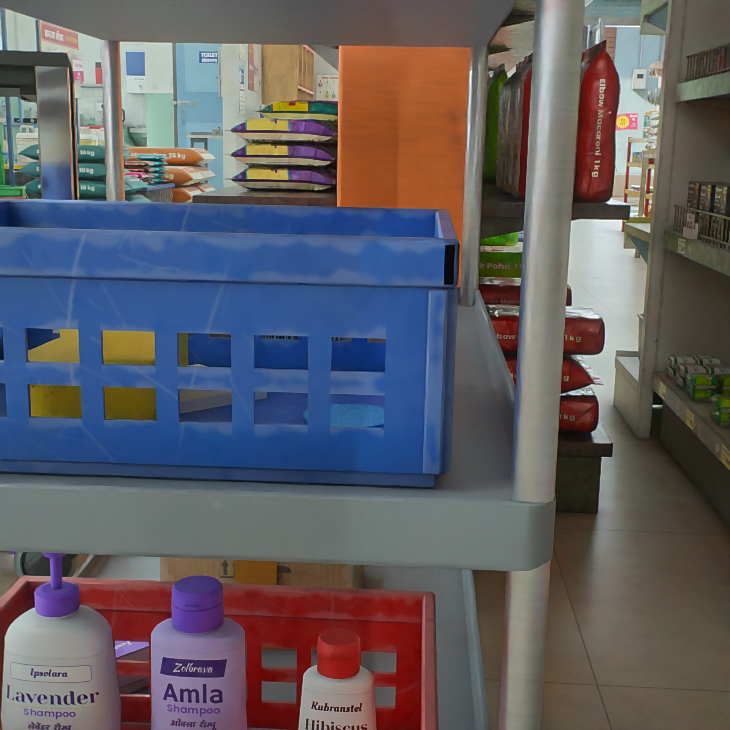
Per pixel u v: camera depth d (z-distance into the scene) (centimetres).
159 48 1118.8
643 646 155.1
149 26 119.1
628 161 900.1
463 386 94.7
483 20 106.8
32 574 167.9
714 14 243.2
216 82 1122.3
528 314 55.9
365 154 151.5
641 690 142.6
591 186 199.2
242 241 62.7
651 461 246.4
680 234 242.0
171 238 62.9
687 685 144.2
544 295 55.3
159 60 1121.4
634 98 1655.5
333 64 476.0
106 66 138.0
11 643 83.6
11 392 66.0
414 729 101.1
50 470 67.4
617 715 136.2
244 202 201.0
